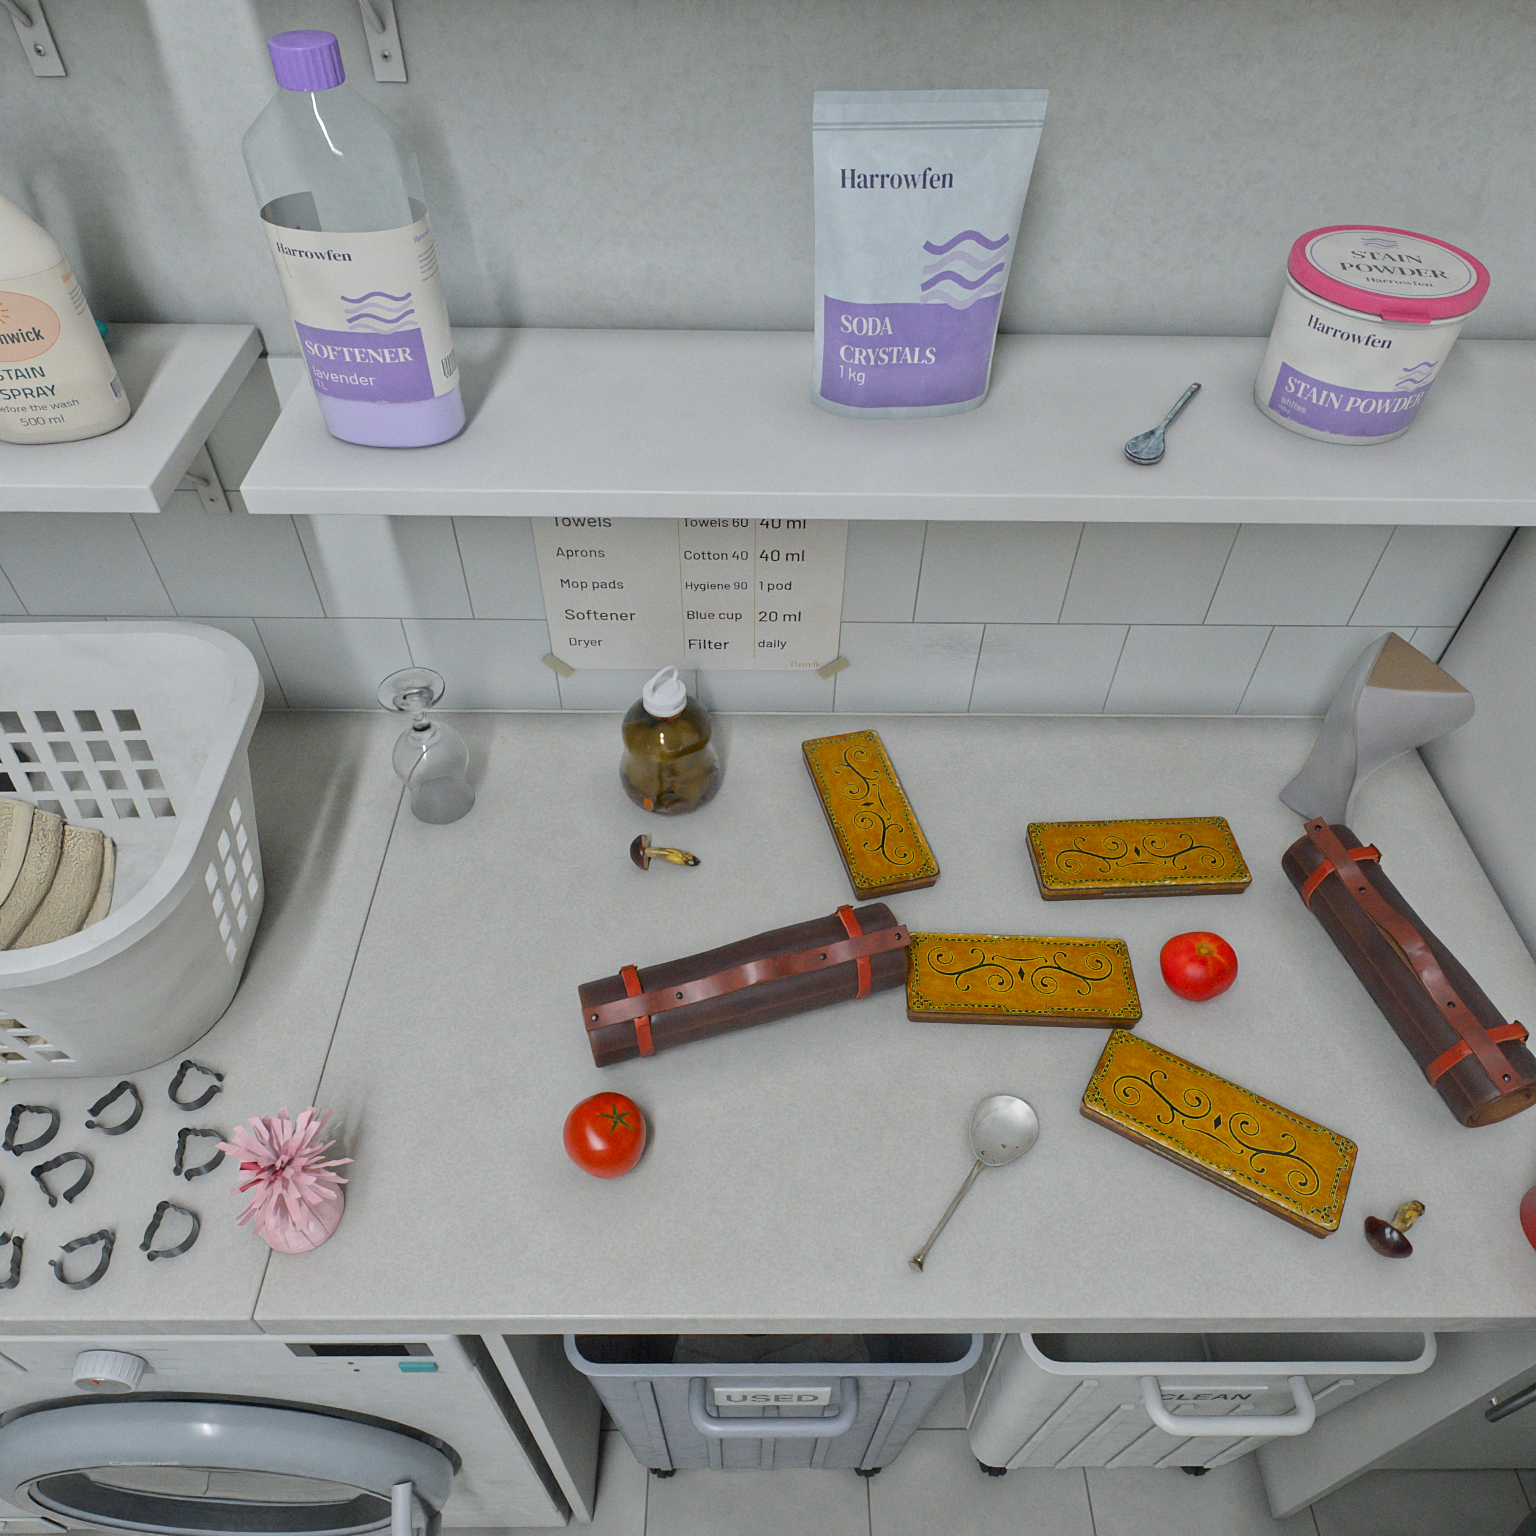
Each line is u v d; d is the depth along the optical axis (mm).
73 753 1199
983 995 987
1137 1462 1476
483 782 1180
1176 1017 1001
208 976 929
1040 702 1250
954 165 738
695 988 924
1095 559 1110
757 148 843
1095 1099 922
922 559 1108
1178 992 989
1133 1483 1552
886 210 749
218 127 830
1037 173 857
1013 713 1260
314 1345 908
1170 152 847
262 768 1188
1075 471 798
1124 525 1081
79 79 807
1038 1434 1317
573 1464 1342
